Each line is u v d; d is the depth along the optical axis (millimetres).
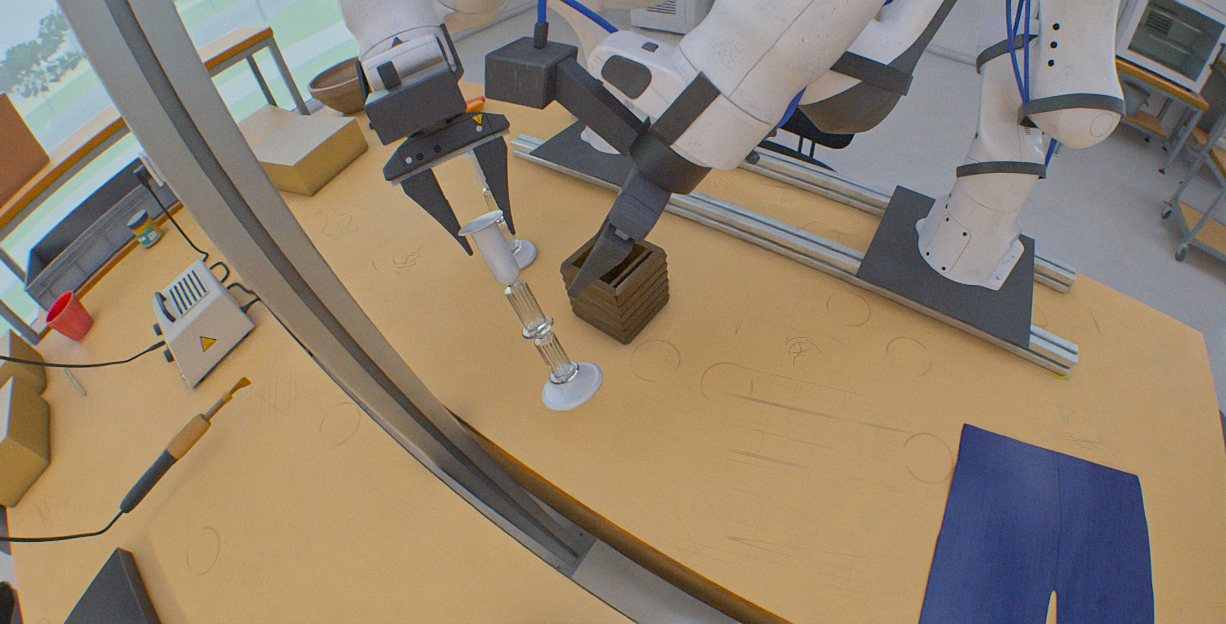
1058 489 519
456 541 491
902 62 324
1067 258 1923
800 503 531
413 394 460
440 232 847
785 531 510
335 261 800
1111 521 483
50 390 551
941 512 516
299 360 648
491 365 654
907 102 2891
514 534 1181
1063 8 384
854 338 689
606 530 928
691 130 286
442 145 393
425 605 439
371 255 809
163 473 451
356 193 948
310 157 912
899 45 321
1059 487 521
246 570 429
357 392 391
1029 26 472
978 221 629
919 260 734
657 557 894
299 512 491
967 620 429
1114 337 686
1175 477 512
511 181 952
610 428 594
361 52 334
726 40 255
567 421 599
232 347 648
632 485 546
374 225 868
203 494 484
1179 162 2731
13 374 468
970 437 576
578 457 567
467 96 1253
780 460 567
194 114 192
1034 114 467
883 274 712
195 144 208
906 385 635
